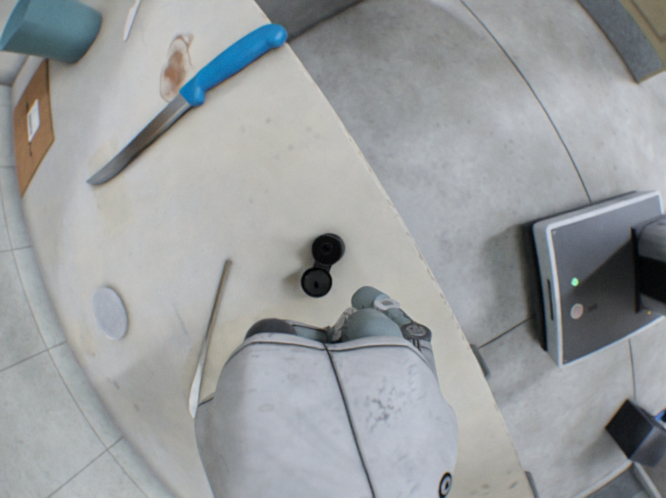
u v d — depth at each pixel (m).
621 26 0.661
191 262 0.335
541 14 0.869
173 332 0.355
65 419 0.334
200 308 0.341
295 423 0.069
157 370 0.371
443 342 0.295
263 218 0.312
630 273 0.738
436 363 0.299
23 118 0.386
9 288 0.336
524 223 0.990
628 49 0.718
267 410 0.071
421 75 1.027
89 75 0.339
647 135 0.838
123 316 0.364
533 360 1.083
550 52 0.898
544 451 1.115
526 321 1.073
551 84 0.925
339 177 0.293
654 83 0.769
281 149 0.299
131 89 0.325
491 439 0.298
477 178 1.045
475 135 1.024
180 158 0.322
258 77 0.293
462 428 0.303
